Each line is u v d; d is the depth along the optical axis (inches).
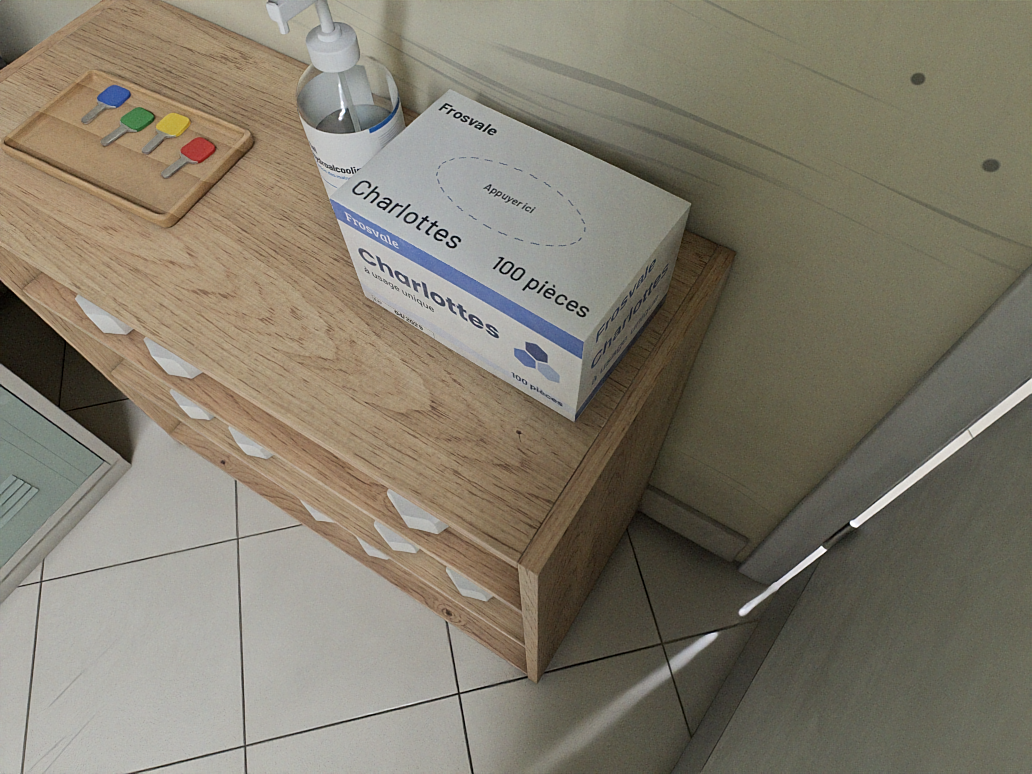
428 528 25.45
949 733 12.72
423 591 39.98
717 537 40.17
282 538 43.51
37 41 39.90
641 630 40.44
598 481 19.32
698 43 17.78
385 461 19.31
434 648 40.22
